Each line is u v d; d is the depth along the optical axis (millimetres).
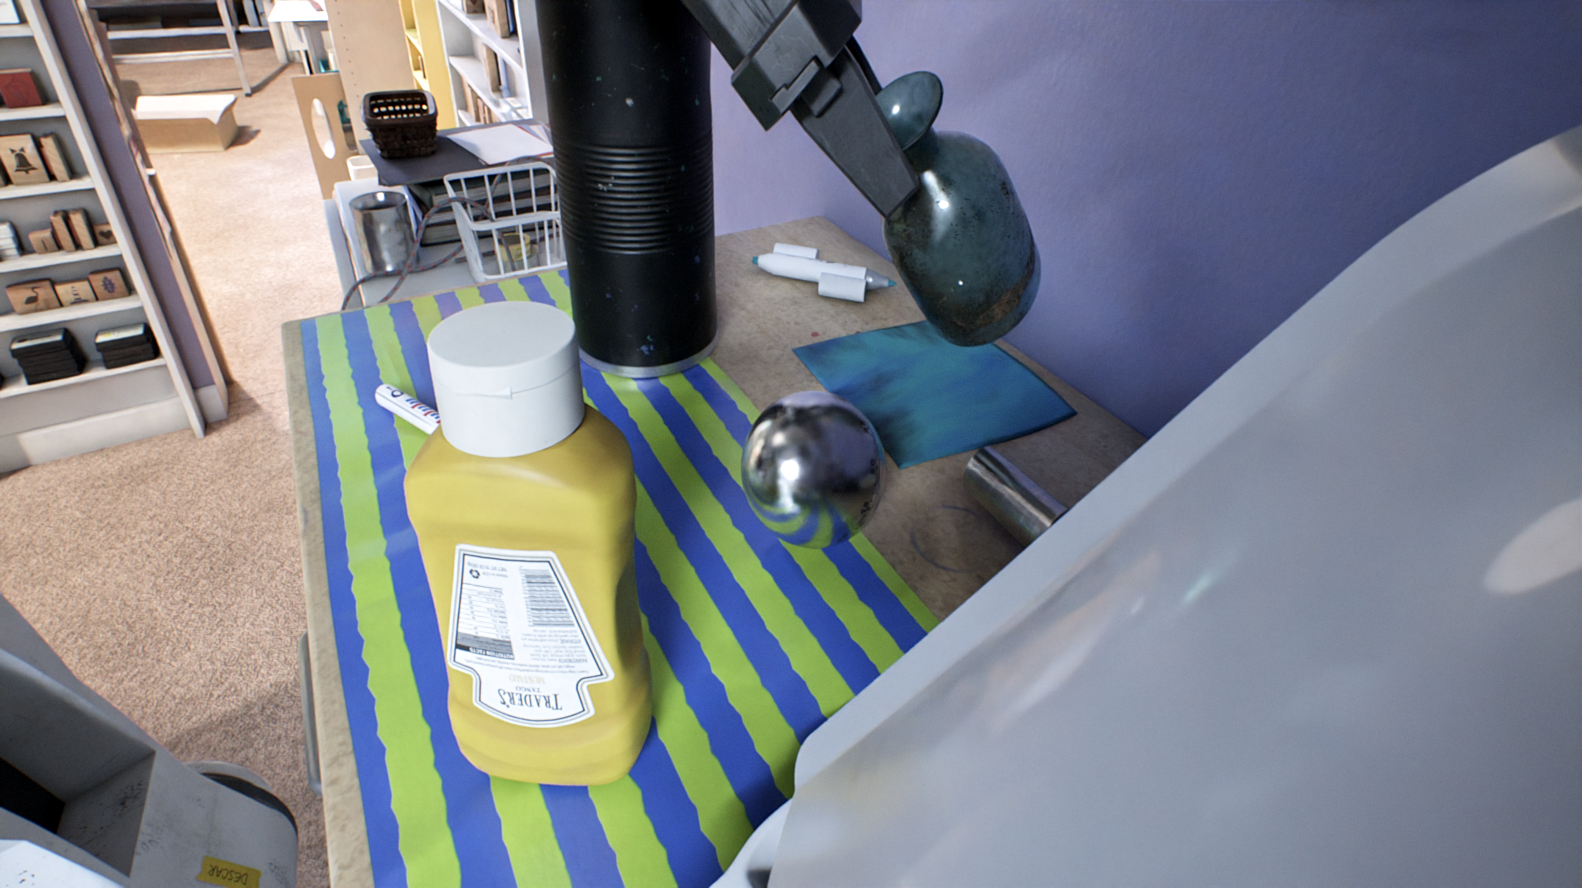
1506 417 68
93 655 1477
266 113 4216
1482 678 62
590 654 254
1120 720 83
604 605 247
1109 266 480
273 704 1414
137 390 1944
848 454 342
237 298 2591
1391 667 66
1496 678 61
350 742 296
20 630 456
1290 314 393
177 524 1758
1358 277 86
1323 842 66
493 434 215
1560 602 60
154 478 1875
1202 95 407
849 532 361
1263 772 71
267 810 573
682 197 461
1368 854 63
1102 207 475
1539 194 75
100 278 1786
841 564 381
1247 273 407
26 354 1745
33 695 459
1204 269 427
